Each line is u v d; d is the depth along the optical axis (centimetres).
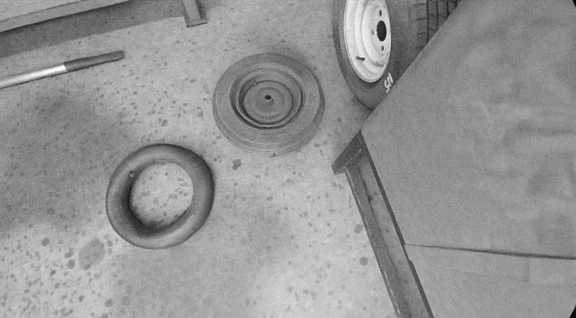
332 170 88.9
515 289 27.2
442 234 37.4
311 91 86.2
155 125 94.2
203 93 97.8
